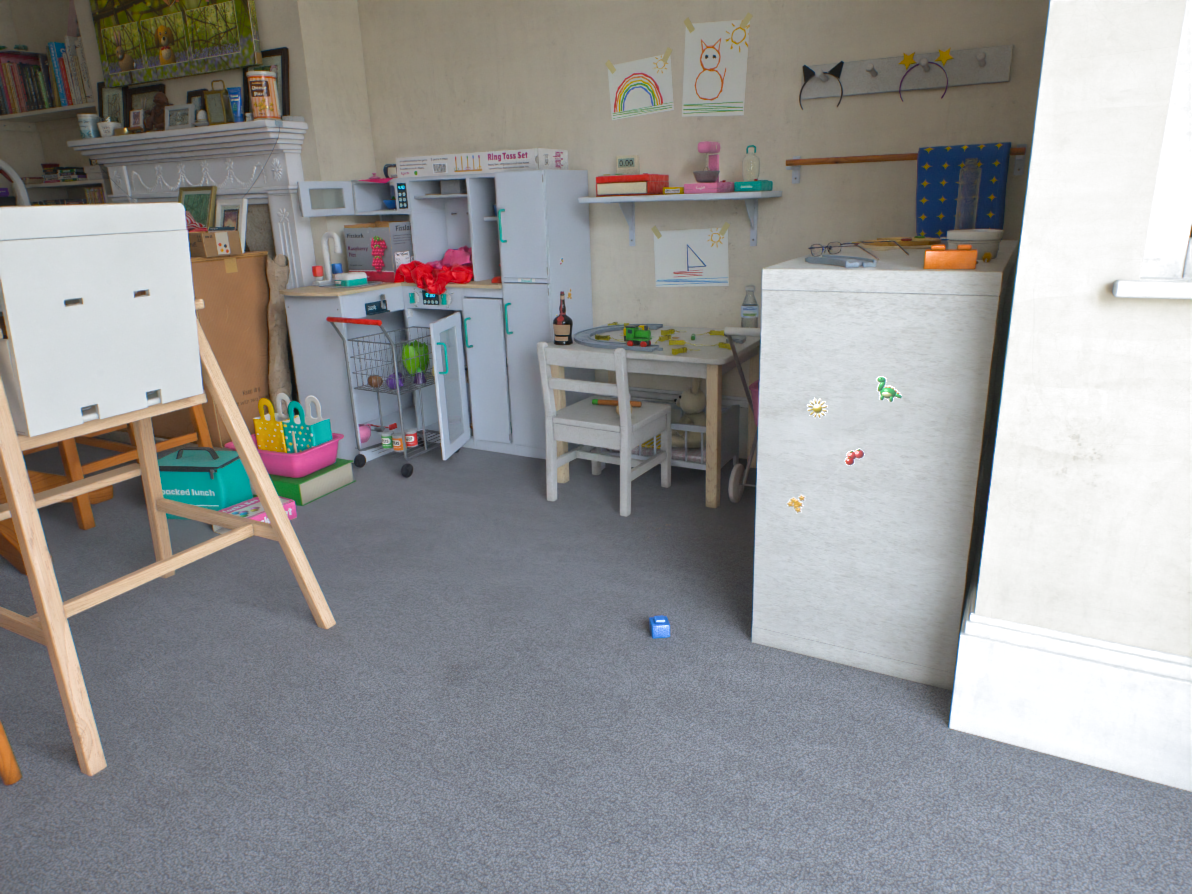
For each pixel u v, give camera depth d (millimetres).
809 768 1290
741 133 2494
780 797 1231
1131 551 1176
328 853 1154
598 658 1616
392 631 1744
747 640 1662
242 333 3006
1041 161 1095
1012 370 1185
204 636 1750
